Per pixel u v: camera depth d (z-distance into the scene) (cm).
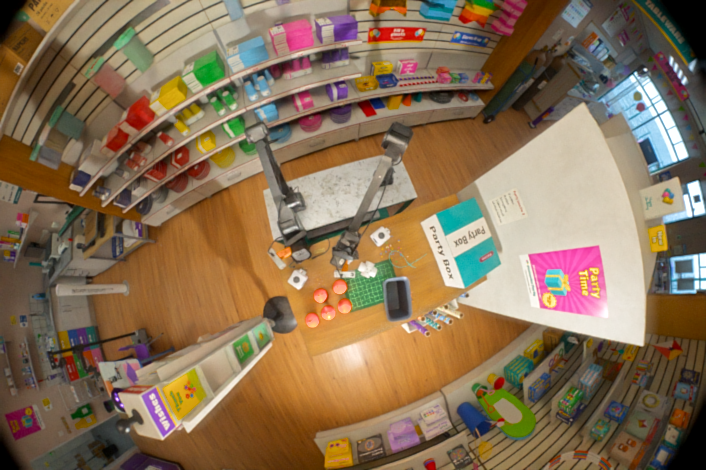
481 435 110.2
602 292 31.2
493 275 96.8
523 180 59.7
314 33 96.4
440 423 132.7
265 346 109.3
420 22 101.6
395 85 152.6
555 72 125.6
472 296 124.6
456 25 103.5
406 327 140.6
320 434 156.5
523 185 60.6
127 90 66.1
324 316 91.1
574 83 117.9
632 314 18.4
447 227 85.6
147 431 24.2
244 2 59.7
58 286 75.0
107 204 115.2
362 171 113.3
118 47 33.6
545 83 152.0
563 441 49.6
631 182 22.5
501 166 69.0
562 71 125.3
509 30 86.6
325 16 87.7
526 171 56.6
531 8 57.7
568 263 46.2
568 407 63.7
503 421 96.3
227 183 189.8
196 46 72.4
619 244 24.2
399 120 191.4
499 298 94.7
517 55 107.3
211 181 172.1
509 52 113.4
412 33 112.8
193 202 189.3
